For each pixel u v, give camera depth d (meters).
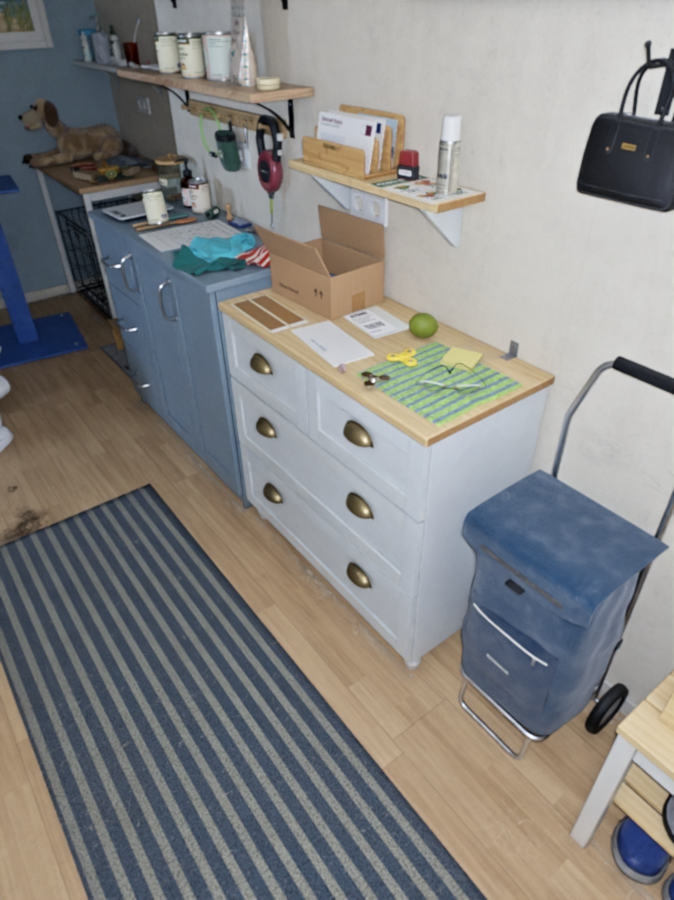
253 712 1.619
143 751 1.540
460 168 1.386
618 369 1.161
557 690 1.292
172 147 3.217
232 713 1.618
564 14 1.082
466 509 1.433
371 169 1.473
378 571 1.575
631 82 0.982
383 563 1.537
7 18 3.130
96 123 3.603
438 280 1.572
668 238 1.082
